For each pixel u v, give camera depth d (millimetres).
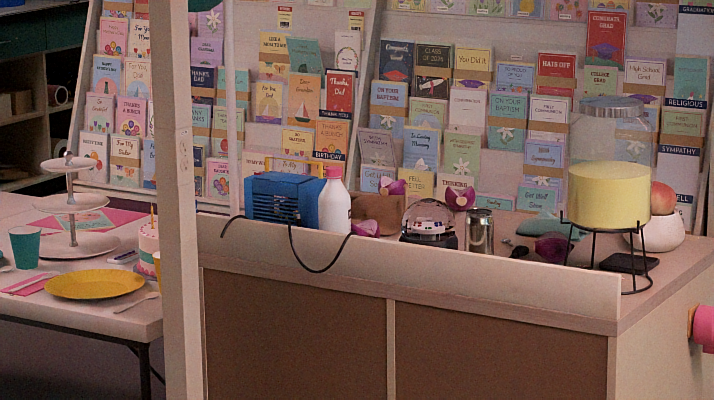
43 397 5036
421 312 3120
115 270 3752
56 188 7678
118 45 5864
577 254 3326
